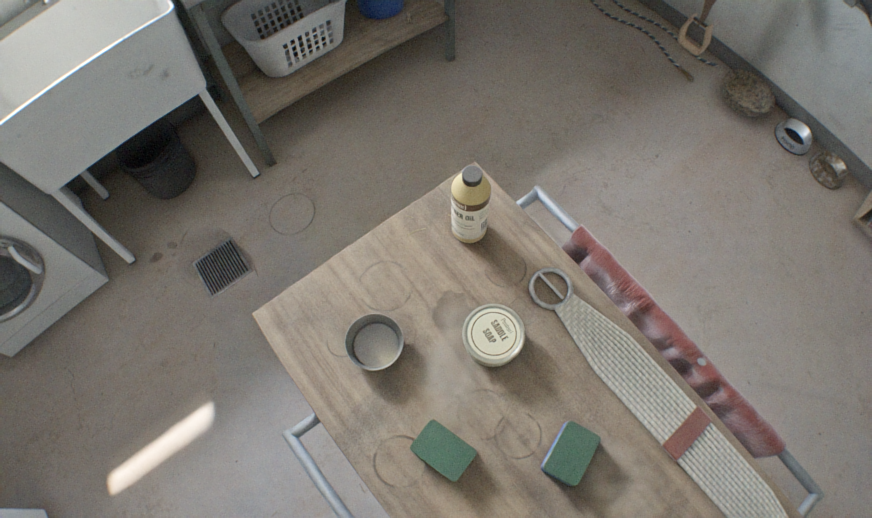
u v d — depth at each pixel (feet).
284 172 6.642
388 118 7.008
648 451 2.546
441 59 7.529
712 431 2.543
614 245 6.089
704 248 6.055
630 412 2.644
